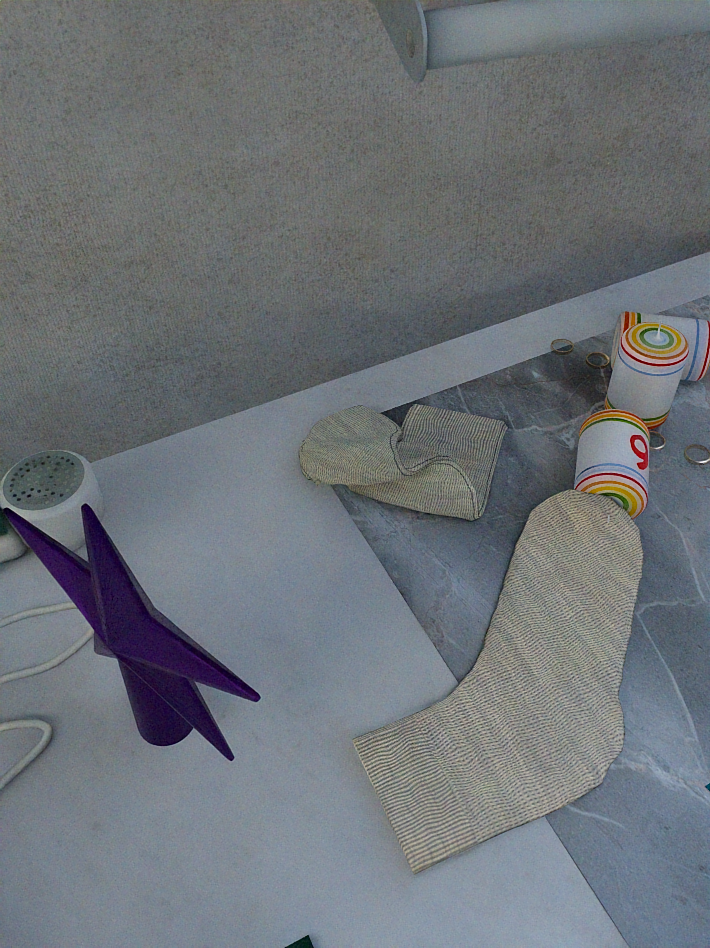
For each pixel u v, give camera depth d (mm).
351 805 490
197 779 503
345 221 802
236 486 660
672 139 830
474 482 644
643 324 661
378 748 504
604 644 546
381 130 748
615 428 618
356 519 633
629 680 537
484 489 640
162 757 512
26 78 647
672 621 566
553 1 499
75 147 692
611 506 593
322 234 806
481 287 899
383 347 923
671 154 842
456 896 455
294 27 669
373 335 908
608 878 458
